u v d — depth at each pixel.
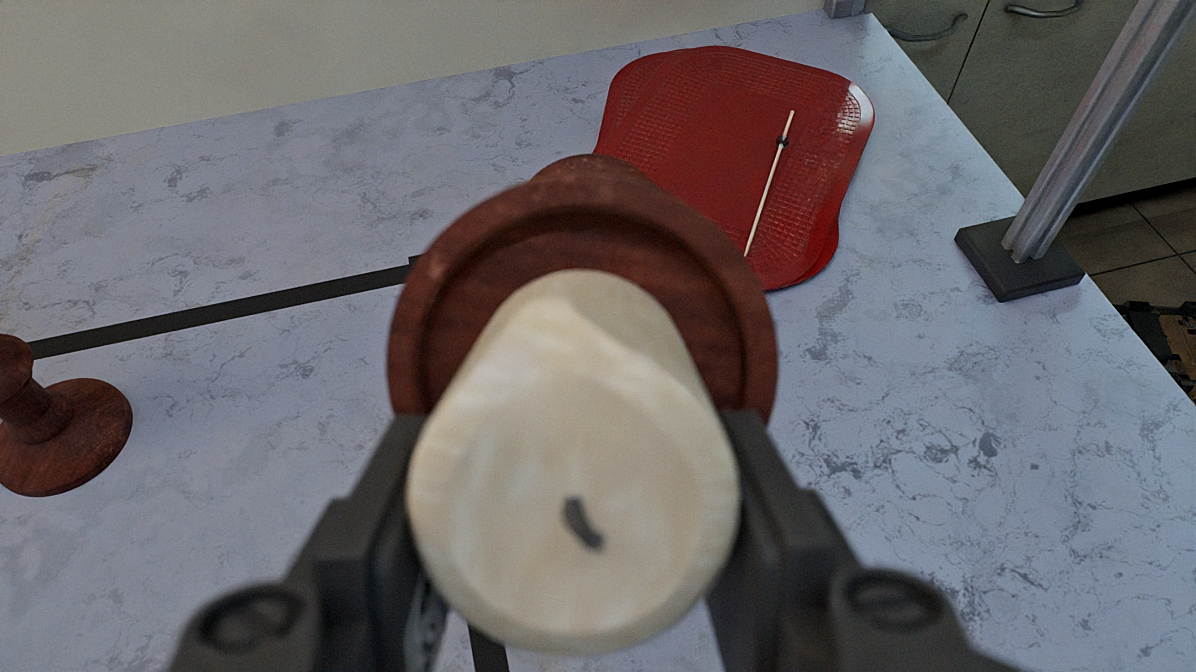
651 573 0.091
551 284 0.129
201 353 0.497
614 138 0.595
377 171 0.592
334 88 0.640
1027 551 0.414
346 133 0.618
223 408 0.473
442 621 0.113
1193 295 1.621
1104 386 0.472
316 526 0.100
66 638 0.396
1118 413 0.461
